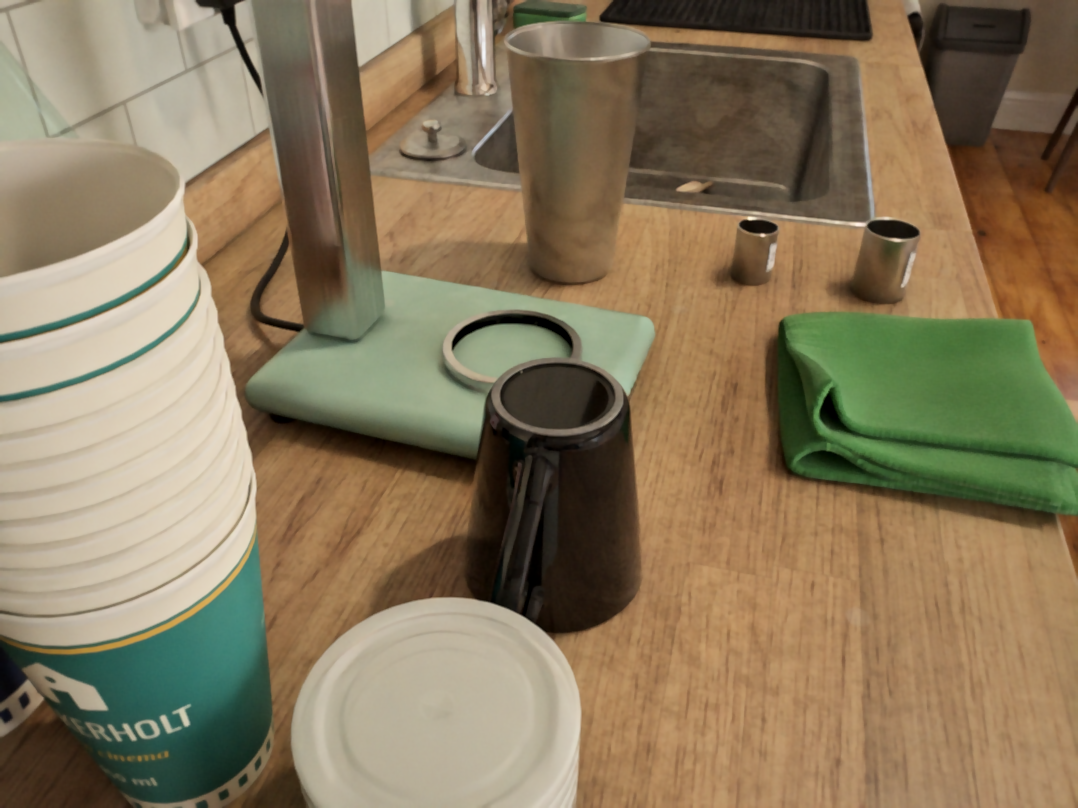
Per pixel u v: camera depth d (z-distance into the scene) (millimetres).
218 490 262
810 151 1163
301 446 521
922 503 484
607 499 383
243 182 738
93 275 203
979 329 575
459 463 509
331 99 471
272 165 778
